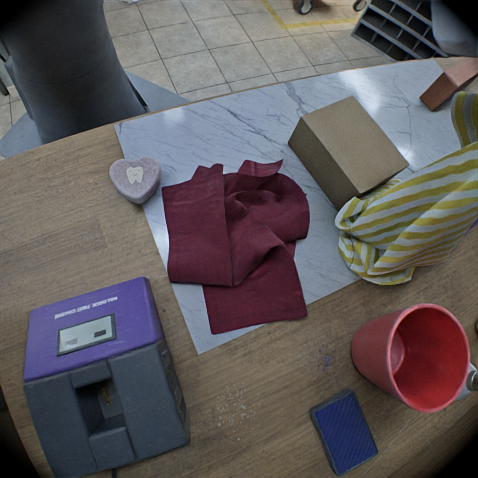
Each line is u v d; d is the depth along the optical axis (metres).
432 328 0.291
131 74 0.616
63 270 0.321
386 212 0.300
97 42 0.338
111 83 0.427
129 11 1.645
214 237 0.323
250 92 0.428
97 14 0.302
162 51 1.564
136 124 0.386
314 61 1.692
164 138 0.385
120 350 0.243
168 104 0.603
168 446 0.222
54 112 0.410
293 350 0.328
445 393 0.250
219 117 0.407
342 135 0.350
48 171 0.354
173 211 0.349
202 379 0.307
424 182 0.263
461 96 0.226
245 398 0.306
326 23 1.838
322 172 0.371
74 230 0.337
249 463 0.285
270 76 1.601
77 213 0.343
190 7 1.716
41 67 0.316
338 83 0.460
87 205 0.348
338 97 0.450
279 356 0.324
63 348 0.243
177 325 0.320
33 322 0.265
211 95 1.504
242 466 0.284
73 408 0.221
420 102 0.478
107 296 0.285
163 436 0.224
